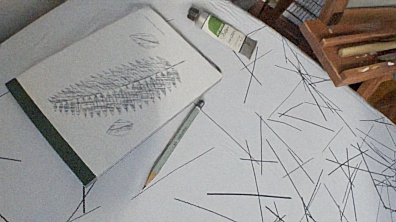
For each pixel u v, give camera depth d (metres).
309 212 0.338
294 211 0.334
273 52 0.444
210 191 0.323
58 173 0.295
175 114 0.346
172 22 0.425
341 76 0.394
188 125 0.347
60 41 0.367
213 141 0.352
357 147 0.398
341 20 0.441
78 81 0.336
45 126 0.303
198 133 0.352
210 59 0.410
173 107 0.349
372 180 0.378
